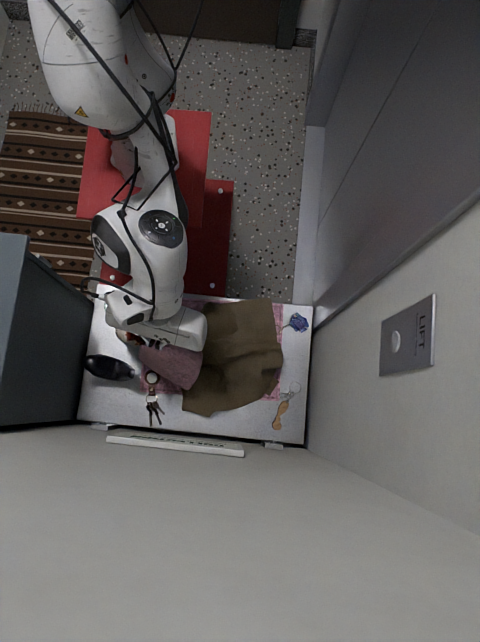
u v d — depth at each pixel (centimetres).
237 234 169.2
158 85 81.1
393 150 90.0
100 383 107.9
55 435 77.8
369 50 118.3
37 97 178.5
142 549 24.4
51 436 75.5
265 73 180.7
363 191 109.4
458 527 38.7
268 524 32.7
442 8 73.0
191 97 178.8
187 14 172.2
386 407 59.2
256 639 16.2
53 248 167.4
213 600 19.0
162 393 107.6
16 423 77.7
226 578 21.6
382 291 65.6
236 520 32.9
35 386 84.0
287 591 20.8
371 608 19.9
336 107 156.7
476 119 58.1
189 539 27.1
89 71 52.8
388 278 63.6
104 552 23.3
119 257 68.5
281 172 173.5
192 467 57.4
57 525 27.0
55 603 17.2
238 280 166.2
